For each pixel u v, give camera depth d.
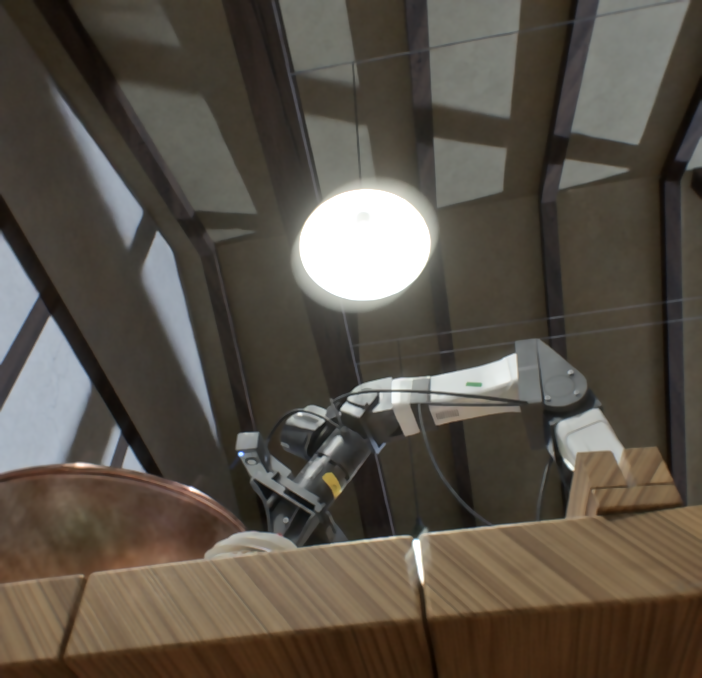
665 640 0.313
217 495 6.132
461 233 5.776
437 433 6.358
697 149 5.313
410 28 3.929
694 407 6.152
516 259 5.821
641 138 5.139
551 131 4.880
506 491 6.507
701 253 5.732
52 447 3.590
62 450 3.681
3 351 3.289
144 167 4.779
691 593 0.290
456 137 4.945
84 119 4.509
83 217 4.309
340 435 0.878
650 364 6.049
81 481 0.473
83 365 4.028
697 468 6.333
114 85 4.196
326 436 0.917
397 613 0.304
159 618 0.322
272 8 2.724
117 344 4.525
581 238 5.741
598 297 5.888
